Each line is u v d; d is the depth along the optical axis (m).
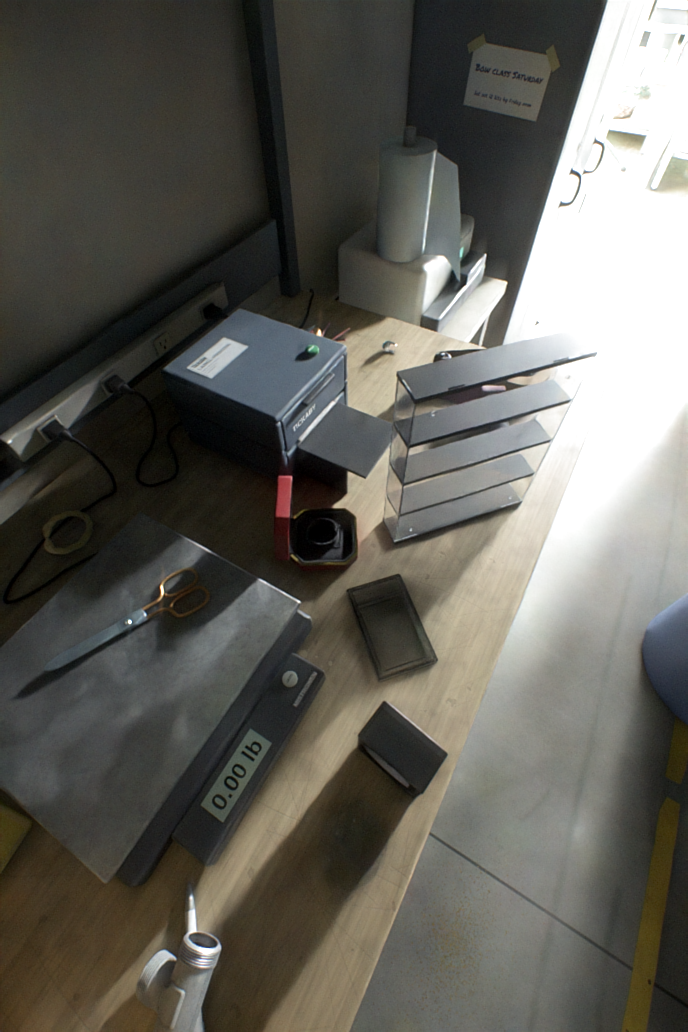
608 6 0.986
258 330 0.757
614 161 3.908
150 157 0.716
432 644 0.612
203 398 0.693
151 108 0.687
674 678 1.349
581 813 1.254
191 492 0.762
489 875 1.179
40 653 0.551
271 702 0.534
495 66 1.128
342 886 0.469
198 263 0.883
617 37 1.192
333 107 1.029
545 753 1.339
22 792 0.469
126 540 0.641
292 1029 0.412
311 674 0.552
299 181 1.033
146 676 0.534
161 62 0.672
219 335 0.750
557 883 1.169
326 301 1.086
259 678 0.545
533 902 1.148
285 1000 0.422
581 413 0.862
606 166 3.847
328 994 0.424
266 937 0.447
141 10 0.622
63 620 0.575
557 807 1.262
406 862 0.480
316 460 0.728
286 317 1.050
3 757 0.487
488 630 0.623
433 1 1.102
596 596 1.620
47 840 0.493
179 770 0.479
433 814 0.504
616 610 1.589
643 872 1.180
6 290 0.621
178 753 0.488
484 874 1.181
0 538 0.714
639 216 3.312
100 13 0.583
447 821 1.246
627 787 1.288
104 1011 0.419
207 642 0.557
